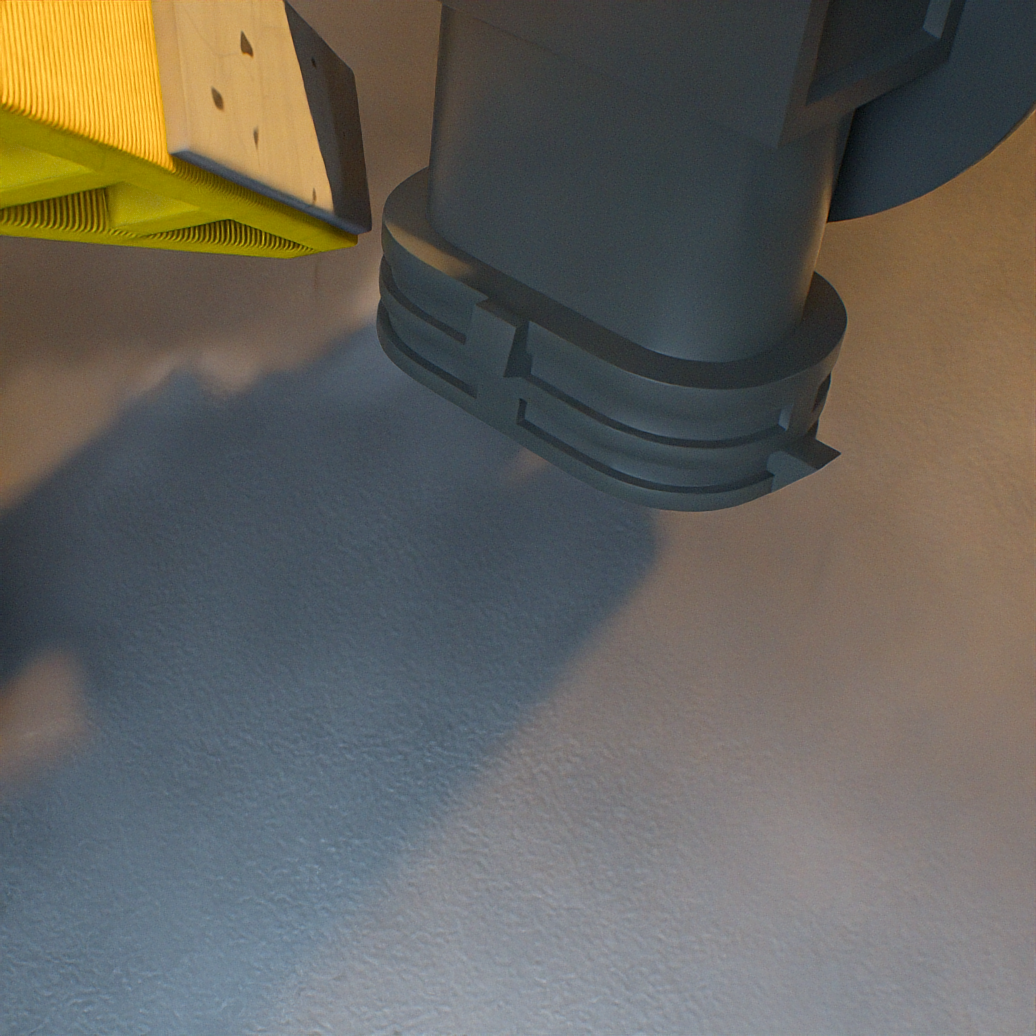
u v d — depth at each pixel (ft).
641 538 0.404
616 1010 0.389
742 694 0.392
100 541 0.442
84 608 0.440
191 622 0.431
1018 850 0.371
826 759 0.385
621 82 0.218
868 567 0.389
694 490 0.242
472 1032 0.397
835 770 0.384
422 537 0.418
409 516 0.420
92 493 0.444
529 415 0.254
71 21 0.190
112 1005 0.422
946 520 0.386
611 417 0.241
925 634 0.383
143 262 0.451
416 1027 0.401
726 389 0.230
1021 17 0.213
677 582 0.400
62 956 0.427
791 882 0.383
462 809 0.405
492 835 0.403
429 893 0.405
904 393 0.393
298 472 0.430
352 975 0.406
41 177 0.212
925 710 0.381
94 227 0.248
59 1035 0.424
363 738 0.415
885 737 0.382
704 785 0.391
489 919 0.400
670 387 0.230
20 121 0.180
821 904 0.380
